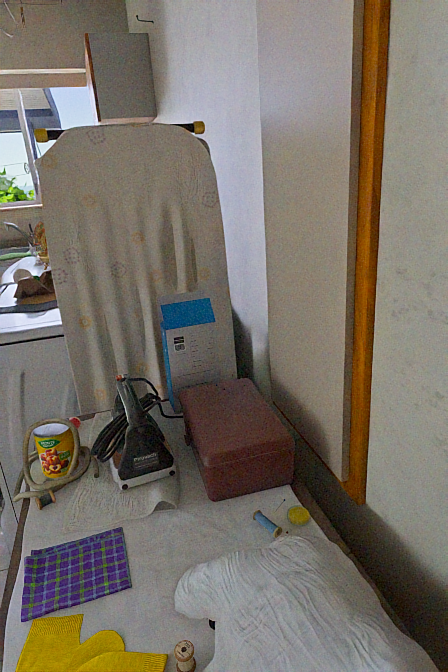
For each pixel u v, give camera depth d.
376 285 0.698
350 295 0.727
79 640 0.598
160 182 1.161
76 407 1.340
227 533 0.759
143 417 0.846
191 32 1.490
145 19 2.283
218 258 1.255
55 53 2.875
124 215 1.159
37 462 0.993
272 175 0.937
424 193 0.566
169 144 1.143
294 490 0.851
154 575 0.689
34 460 0.991
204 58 1.394
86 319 1.201
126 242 1.178
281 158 0.880
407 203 0.599
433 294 0.579
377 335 0.718
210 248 1.241
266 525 0.752
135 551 0.737
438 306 0.574
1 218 3.214
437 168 0.538
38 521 0.818
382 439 0.753
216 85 1.320
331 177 0.710
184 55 1.630
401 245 0.625
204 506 0.824
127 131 1.106
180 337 1.087
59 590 0.671
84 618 0.630
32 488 0.903
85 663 0.564
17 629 0.620
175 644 0.586
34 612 0.635
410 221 0.599
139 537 0.765
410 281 0.619
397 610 0.795
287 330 0.994
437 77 0.516
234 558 0.429
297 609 0.349
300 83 0.758
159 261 1.204
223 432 0.861
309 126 0.752
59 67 2.905
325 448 0.898
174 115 1.970
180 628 0.606
